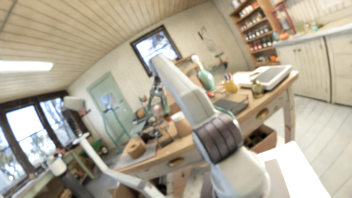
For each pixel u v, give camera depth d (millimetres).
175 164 537
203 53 2774
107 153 3255
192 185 445
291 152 252
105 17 1556
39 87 1941
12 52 710
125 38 2699
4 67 617
